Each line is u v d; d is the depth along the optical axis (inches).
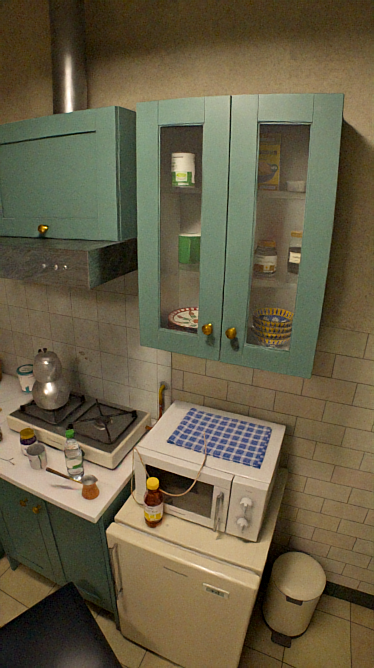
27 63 53.69
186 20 42.31
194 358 60.00
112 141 40.42
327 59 37.80
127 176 44.02
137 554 45.81
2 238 51.05
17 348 77.35
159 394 62.80
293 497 61.38
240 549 44.02
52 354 60.69
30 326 73.19
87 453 55.14
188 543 45.04
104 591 56.51
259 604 65.32
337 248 45.32
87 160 42.92
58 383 61.66
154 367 63.53
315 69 38.74
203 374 60.34
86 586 59.25
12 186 49.07
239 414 60.11
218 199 37.58
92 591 59.07
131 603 52.03
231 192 36.77
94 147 41.94
